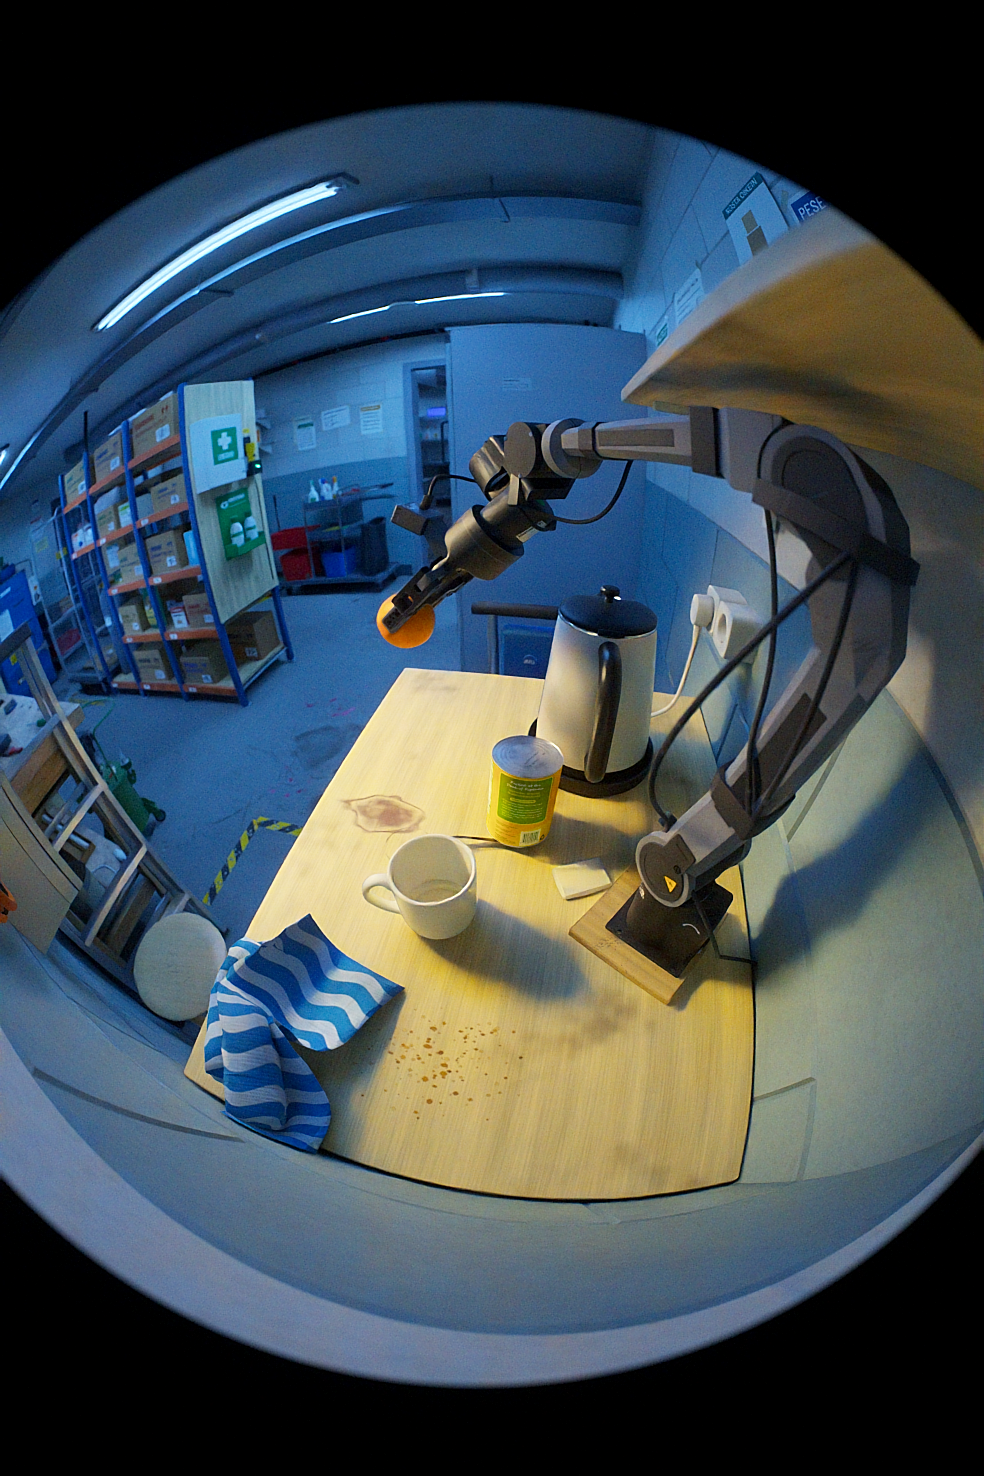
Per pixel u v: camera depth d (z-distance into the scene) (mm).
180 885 1111
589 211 398
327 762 1997
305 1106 258
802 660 357
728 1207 101
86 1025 179
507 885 467
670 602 1003
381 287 1236
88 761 809
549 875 475
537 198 353
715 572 644
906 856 170
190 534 1762
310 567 3725
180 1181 53
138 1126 79
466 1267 59
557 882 462
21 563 2425
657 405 340
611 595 483
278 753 2056
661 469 1040
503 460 370
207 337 1311
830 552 126
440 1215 135
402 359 2651
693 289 376
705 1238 60
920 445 78
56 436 1328
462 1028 343
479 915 439
